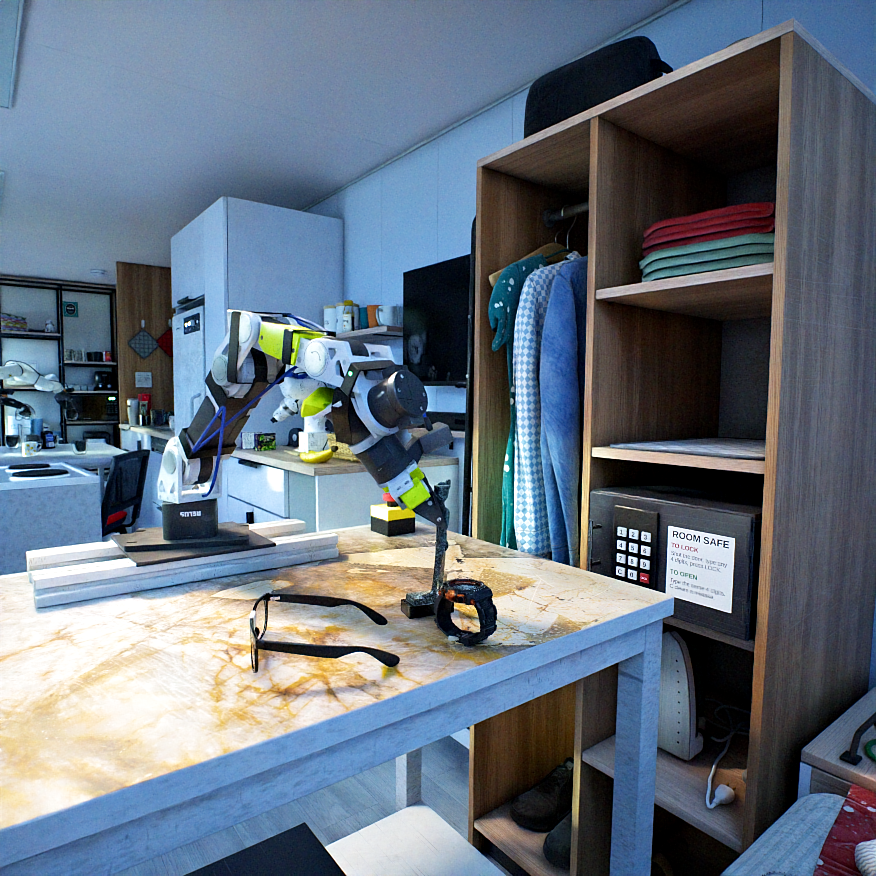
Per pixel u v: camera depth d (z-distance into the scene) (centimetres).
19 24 156.8
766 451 89.6
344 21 158.8
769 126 114.4
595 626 74.7
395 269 255.4
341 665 62.7
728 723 130.8
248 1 150.4
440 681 59.8
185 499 93.3
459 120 216.9
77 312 558.2
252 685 58.1
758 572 93.4
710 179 136.7
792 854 74.6
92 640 68.1
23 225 352.4
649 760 86.4
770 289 101.2
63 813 40.1
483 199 137.9
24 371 410.6
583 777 122.0
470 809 149.3
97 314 568.7
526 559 104.6
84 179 276.9
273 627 72.8
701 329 138.2
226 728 50.5
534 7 152.3
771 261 96.4
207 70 183.2
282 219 270.1
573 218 156.9
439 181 229.3
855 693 117.7
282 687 57.8
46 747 47.1
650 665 84.7
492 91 195.7
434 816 131.3
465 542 116.5
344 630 72.2
